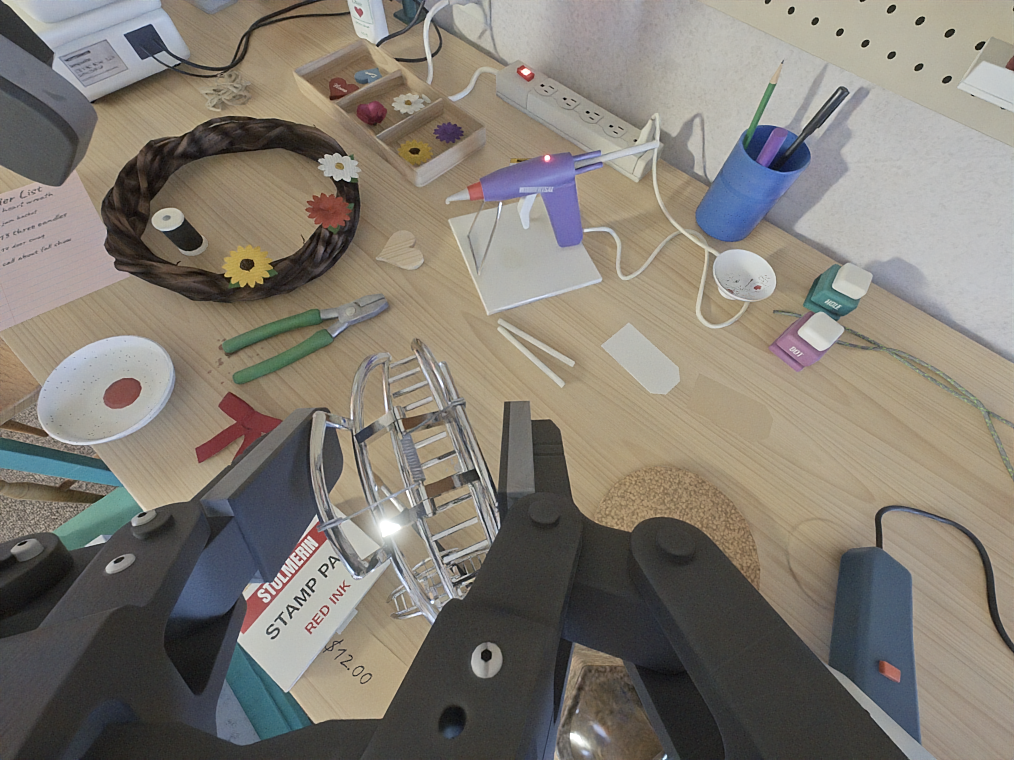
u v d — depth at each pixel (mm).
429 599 99
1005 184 395
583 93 614
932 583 371
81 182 500
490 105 607
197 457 376
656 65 522
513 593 51
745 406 430
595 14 528
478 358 436
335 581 332
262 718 778
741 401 432
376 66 621
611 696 199
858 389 448
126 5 514
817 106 445
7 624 57
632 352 449
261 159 535
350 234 467
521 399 420
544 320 460
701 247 518
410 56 643
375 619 334
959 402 448
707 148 551
